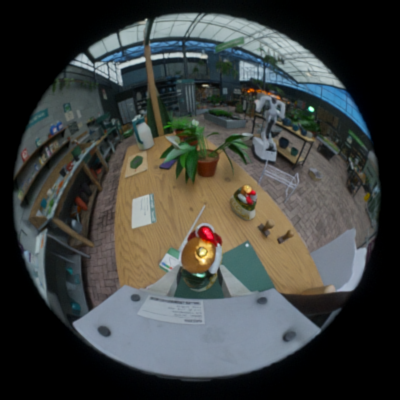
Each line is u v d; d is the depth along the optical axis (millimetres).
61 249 731
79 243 968
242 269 269
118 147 3442
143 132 675
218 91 11644
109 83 2820
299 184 1686
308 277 188
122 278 254
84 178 1960
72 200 1396
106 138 2694
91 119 2056
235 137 363
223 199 439
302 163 2054
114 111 4496
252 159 2220
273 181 1768
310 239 1001
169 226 379
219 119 3716
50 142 608
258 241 320
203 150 521
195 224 380
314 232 1044
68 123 1052
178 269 123
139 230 371
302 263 232
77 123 1444
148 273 275
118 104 4938
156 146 803
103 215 1504
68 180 869
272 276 237
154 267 289
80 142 1719
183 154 357
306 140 1301
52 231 653
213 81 8452
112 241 1223
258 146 2046
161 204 442
